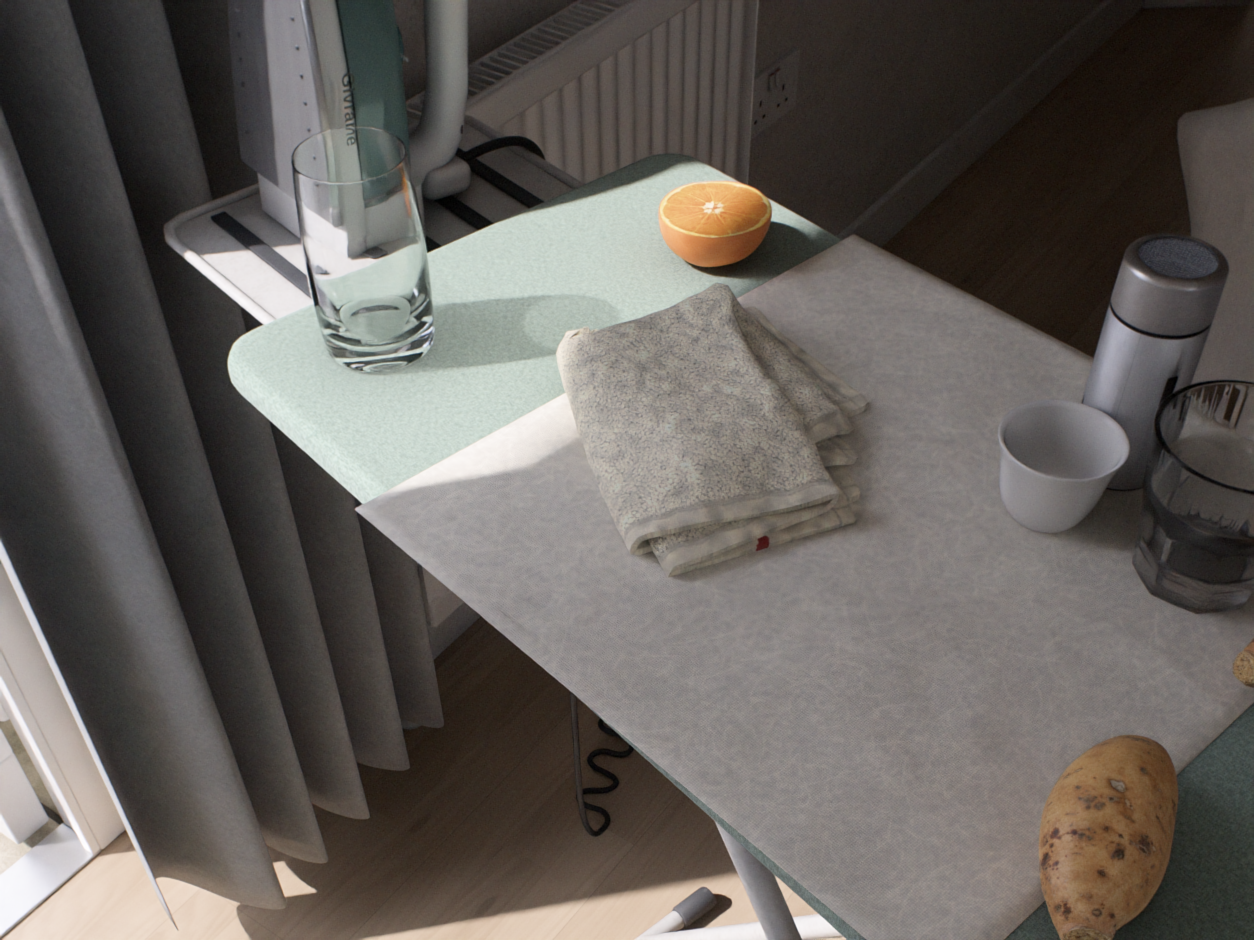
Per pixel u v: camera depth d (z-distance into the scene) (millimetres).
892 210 2538
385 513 746
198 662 1257
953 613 695
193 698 1289
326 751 1547
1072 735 643
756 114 1992
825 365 830
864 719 650
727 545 715
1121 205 2666
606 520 742
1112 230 2608
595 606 700
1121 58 3070
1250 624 688
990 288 2485
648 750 638
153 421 1136
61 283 969
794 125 2120
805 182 2234
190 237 986
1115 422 717
